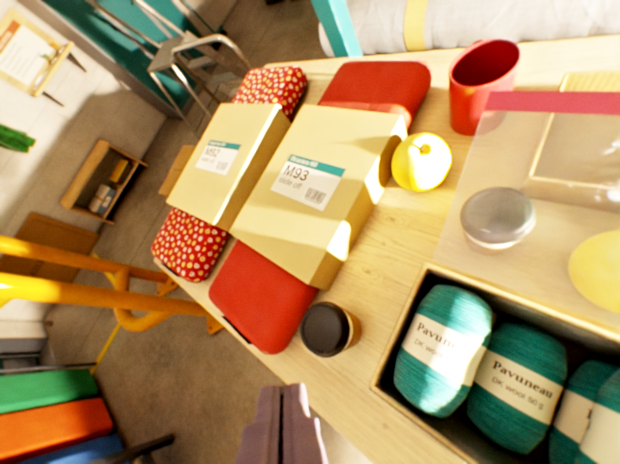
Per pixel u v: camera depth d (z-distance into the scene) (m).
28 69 2.259
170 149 2.880
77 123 2.620
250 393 1.414
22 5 2.130
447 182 0.399
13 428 1.450
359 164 0.399
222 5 3.296
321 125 0.468
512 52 0.330
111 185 3.010
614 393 0.182
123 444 1.726
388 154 0.407
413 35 0.633
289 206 0.438
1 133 2.163
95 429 1.667
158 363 1.828
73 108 2.563
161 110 3.077
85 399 1.892
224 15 3.352
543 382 0.230
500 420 0.235
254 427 0.097
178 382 1.682
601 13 0.446
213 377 1.566
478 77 0.390
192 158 0.647
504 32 0.538
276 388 0.129
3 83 2.191
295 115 0.629
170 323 1.911
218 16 3.302
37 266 2.690
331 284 0.430
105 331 2.274
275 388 0.129
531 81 0.390
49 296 0.951
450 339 0.220
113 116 2.820
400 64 0.440
